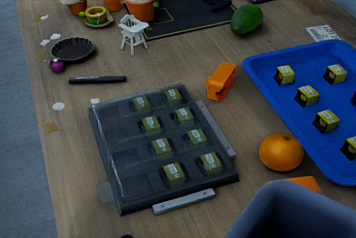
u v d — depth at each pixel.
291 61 0.875
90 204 0.644
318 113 0.717
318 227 0.503
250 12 0.926
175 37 0.975
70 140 0.746
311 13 1.026
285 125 0.749
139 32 0.899
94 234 0.605
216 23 1.008
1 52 2.301
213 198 0.641
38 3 1.128
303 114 0.764
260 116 0.769
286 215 0.527
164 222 0.614
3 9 2.660
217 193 0.648
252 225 0.476
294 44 0.932
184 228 0.606
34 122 1.876
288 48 0.871
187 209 0.629
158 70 0.885
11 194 1.589
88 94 0.837
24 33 1.019
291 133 0.734
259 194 0.489
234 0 1.091
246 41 0.950
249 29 0.936
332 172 0.630
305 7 1.048
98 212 0.632
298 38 0.949
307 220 0.507
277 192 0.502
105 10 1.009
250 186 0.655
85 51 0.947
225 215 0.618
